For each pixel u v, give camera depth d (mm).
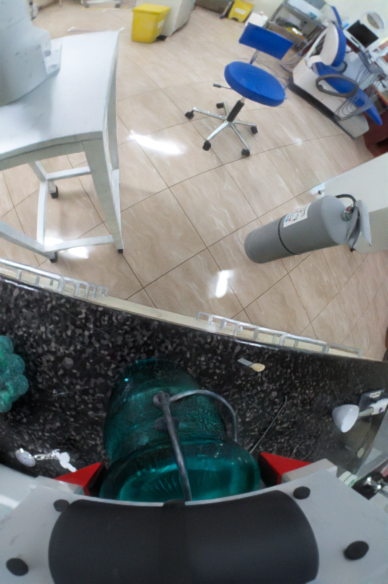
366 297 1593
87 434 188
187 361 220
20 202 864
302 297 1344
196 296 1140
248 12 1097
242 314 1214
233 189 1205
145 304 1068
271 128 1313
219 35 1224
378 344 1691
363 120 1378
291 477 64
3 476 123
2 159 189
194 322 666
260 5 969
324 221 647
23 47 89
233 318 1199
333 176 1496
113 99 422
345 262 1493
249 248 1170
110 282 1019
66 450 179
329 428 292
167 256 1098
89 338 193
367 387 324
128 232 1042
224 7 1149
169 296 1101
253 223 1239
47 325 181
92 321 194
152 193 1073
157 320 215
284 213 1309
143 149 1054
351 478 300
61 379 183
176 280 1111
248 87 680
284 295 1299
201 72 1156
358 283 1550
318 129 1491
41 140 192
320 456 291
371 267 1629
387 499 303
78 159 952
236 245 1205
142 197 1059
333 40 618
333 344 577
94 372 193
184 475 65
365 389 322
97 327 195
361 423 329
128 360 203
